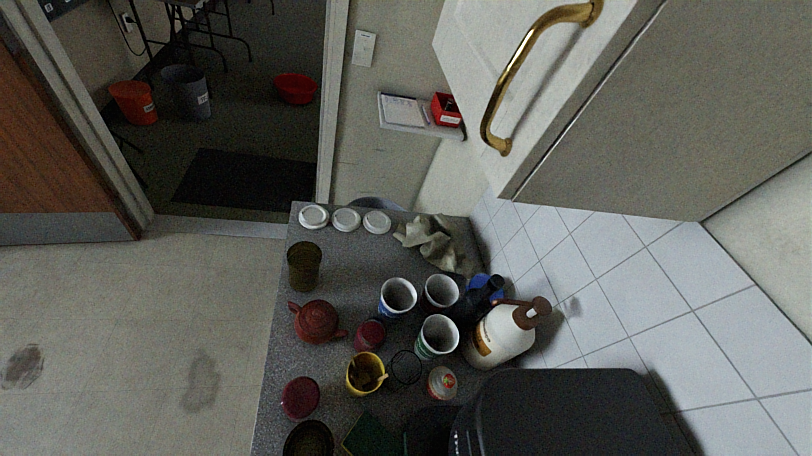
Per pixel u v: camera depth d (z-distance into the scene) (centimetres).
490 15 38.2
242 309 155.9
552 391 37.9
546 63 27.3
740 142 29.8
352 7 96.1
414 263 88.3
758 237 35.8
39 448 108.1
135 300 146.5
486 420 33.9
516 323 59.5
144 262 159.0
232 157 221.3
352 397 62.8
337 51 104.9
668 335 43.6
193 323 146.3
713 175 33.4
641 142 28.7
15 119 104.4
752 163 32.4
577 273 59.9
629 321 49.2
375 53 107.6
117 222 150.7
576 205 35.5
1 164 115.4
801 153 31.9
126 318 140.8
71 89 112.2
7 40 89.4
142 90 210.4
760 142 30.0
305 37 384.2
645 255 47.6
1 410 111.8
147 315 143.7
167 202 185.2
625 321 49.9
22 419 111.7
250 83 288.8
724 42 21.8
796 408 31.4
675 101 25.4
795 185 33.2
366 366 64.5
